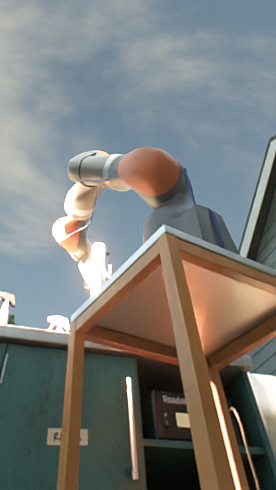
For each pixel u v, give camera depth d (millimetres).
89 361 856
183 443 784
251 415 883
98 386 815
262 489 796
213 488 289
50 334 868
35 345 858
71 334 645
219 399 686
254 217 5317
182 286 453
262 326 675
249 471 844
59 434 719
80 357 607
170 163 910
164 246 512
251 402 895
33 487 643
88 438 727
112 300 584
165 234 525
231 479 297
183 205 817
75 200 1312
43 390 777
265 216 5438
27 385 776
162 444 771
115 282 592
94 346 874
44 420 732
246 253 5285
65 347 867
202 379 359
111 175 1084
